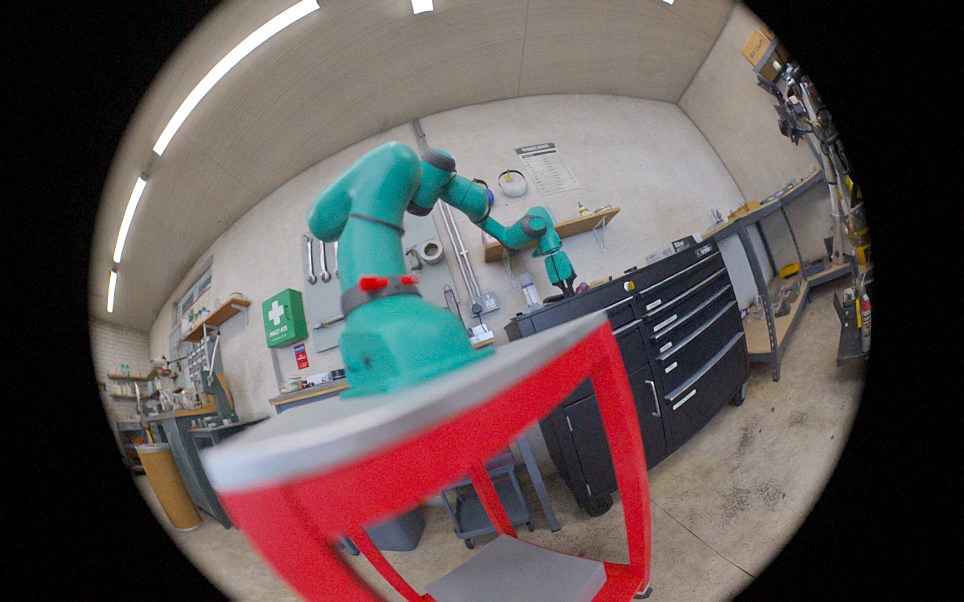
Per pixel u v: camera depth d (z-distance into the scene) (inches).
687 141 59.48
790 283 32.67
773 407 16.39
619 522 20.09
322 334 46.56
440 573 18.96
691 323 27.28
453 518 26.76
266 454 2.18
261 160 43.90
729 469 15.12
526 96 61.28
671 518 15.12
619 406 10.03
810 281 22.16
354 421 3.46
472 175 54.58
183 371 43.41
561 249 50.60
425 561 22.01
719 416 27.58
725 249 50.53
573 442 25.33
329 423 3.73
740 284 48.26
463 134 57.57
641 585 6.11
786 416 11.89
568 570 9.23
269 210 55.45
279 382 44.02
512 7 28.33
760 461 10.93
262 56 16.87
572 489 24.43
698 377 24.52
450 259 50.53
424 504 40.02
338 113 45.73
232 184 42.93
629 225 51.69
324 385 28.09
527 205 52.74
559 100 61.04
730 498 10.51
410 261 47.68
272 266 51.56
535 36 38.29
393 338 8.61
